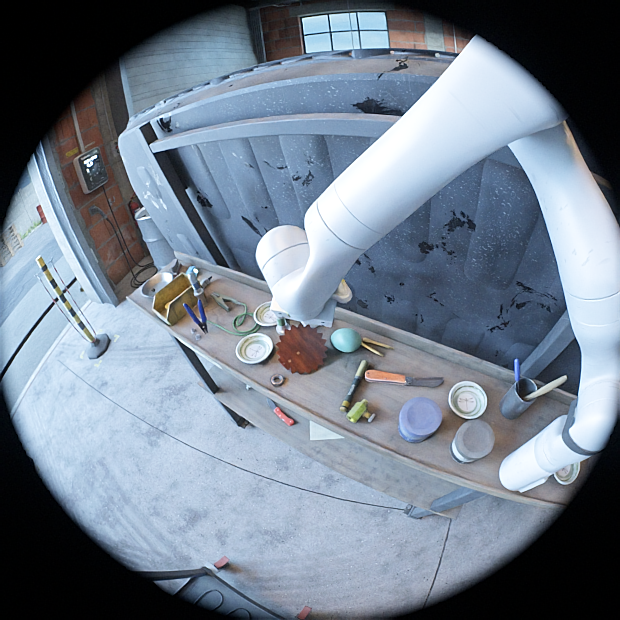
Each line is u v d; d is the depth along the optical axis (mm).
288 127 382
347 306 852
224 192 702
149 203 1006
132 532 933
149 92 2023
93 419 1466
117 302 2353
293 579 826
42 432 1321
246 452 1342
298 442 1011
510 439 475
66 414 1474
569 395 472
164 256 2243
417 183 190
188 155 628
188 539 961
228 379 1246
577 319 190
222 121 487
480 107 125
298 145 463
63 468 1143
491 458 457
